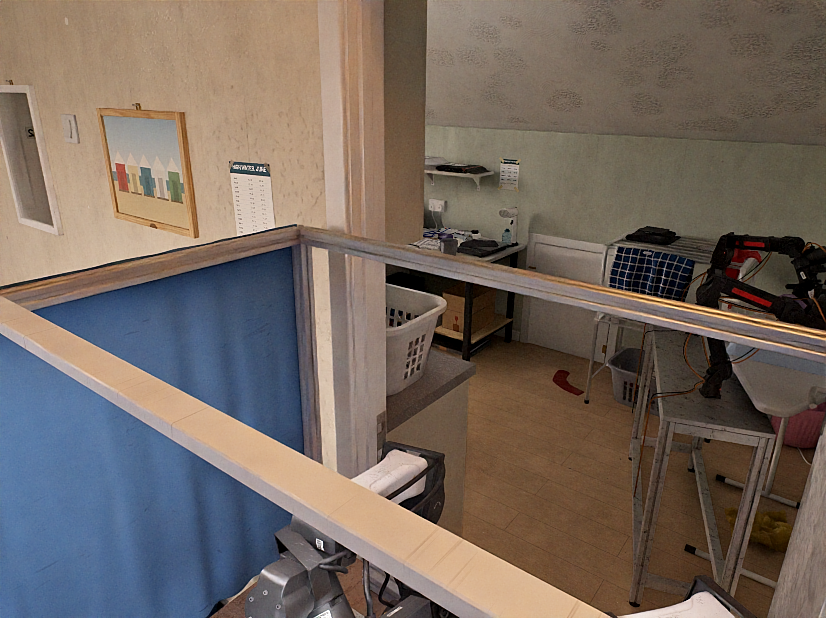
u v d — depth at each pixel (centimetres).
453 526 216.5
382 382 141.4
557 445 315.1
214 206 148.3
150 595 110.3
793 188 315.5
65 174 194.3
